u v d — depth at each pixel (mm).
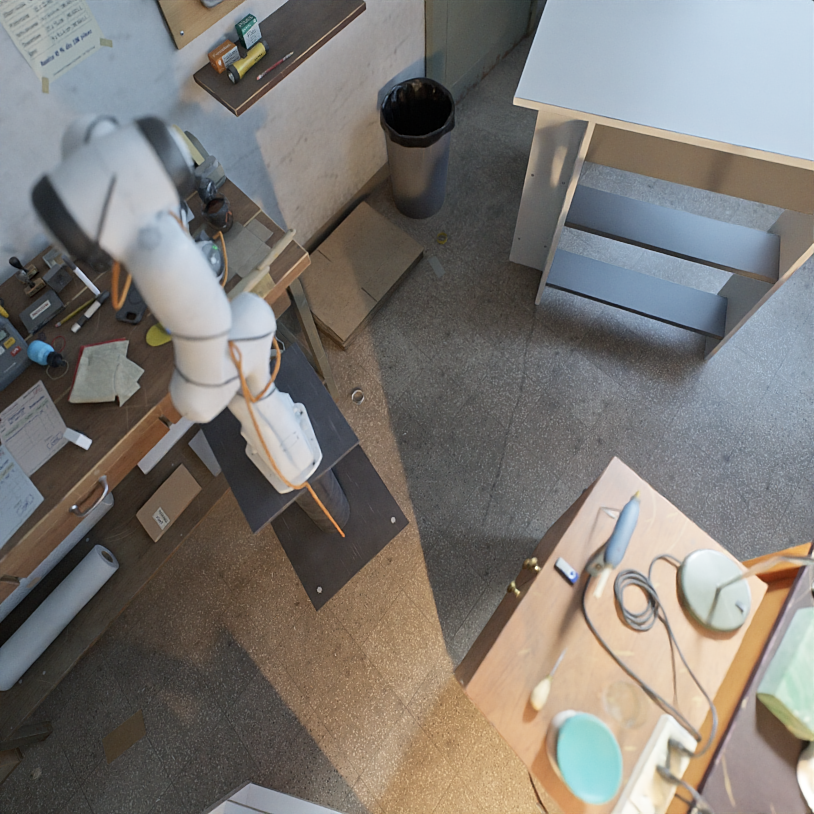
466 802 1519
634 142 1460
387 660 1694
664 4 1525
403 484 1937
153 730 1665
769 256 1646
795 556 740
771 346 2043
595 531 1054
